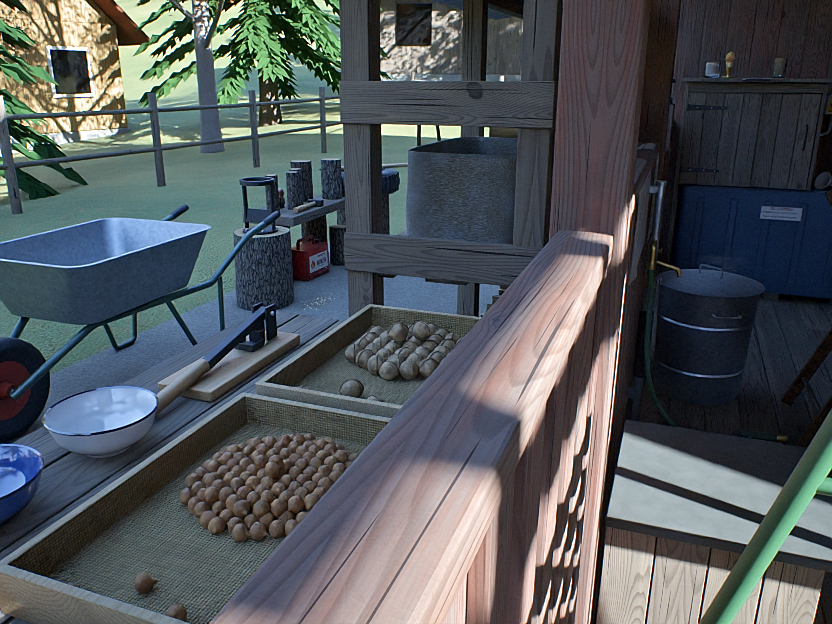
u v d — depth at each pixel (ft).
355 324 4.229
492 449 1.537
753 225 12.589
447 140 5.881
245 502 2.440
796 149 11.934
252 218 12.379
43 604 2.006
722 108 12.139
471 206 4.835
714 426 8.265
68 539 2.285
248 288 12.245
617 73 3.436
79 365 10.008
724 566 4.458
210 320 11.875
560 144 3.632
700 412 8.613
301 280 14.178
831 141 13.513
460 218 4.890
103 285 7.980
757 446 5.440
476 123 4.246
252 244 11.977
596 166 3.601
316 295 13.243
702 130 13.507
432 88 4.277
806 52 13.226
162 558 2.297
